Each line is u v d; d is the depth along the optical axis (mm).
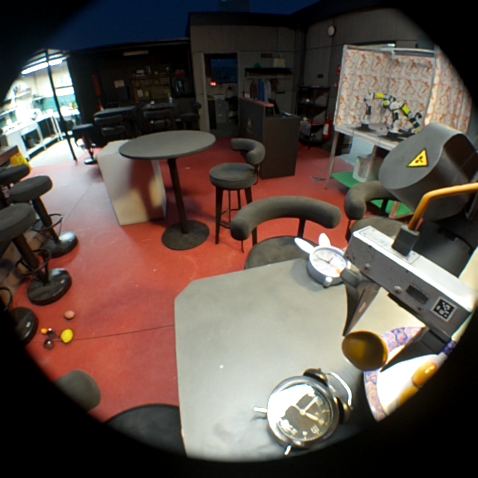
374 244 149
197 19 4436
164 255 2140
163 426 472
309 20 4081
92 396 399
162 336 1452
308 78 4912
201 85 5171
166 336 1452
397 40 2581
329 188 3251
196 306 536
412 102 2437
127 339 1424
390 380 359
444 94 1570
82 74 5222
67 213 2849
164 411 512
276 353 434
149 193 2477
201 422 330
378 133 2321
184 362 422
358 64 2463
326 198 3001
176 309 529
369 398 301
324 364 409
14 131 4452
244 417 337
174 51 6392
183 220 2276
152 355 1338
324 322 488
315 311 513
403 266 132
